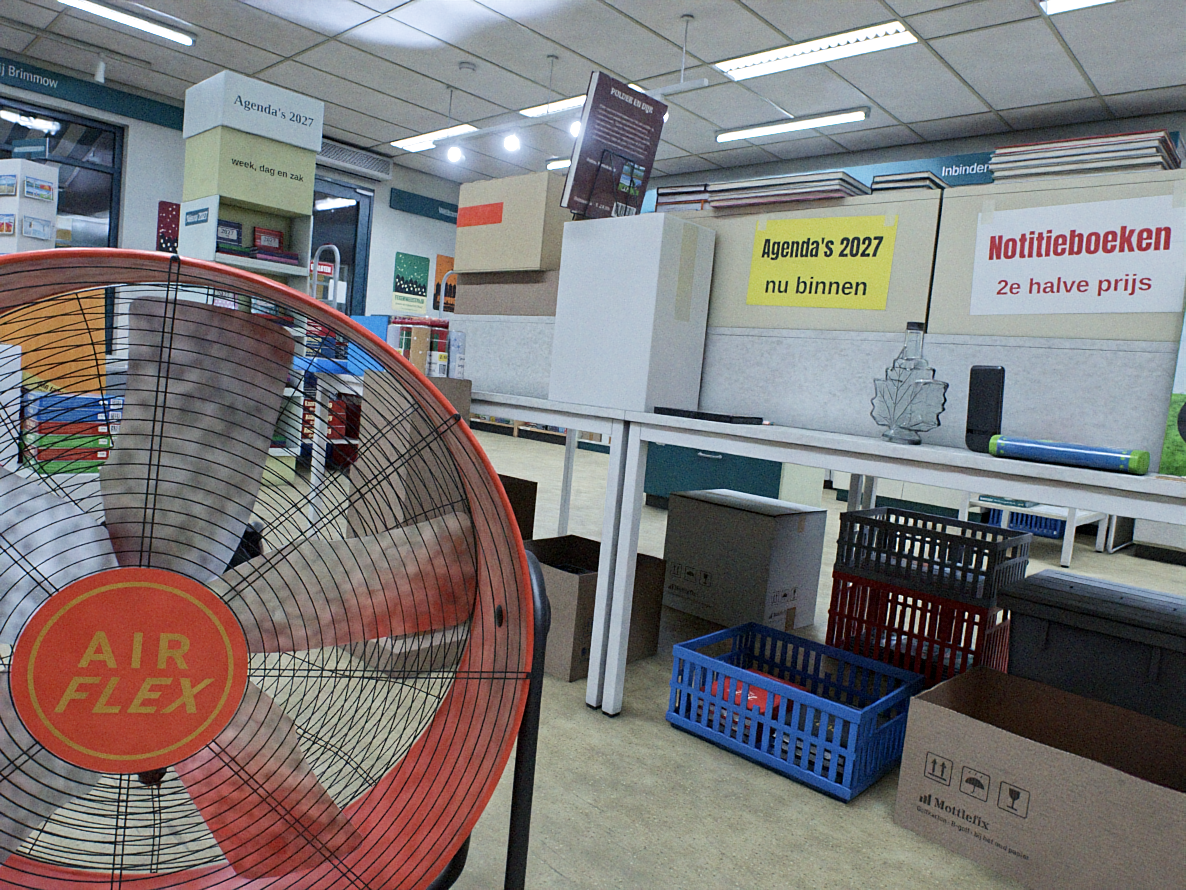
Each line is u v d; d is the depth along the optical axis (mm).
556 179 1836
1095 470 1055
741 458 4096
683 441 1510
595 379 1666
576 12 4296
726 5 4054
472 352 2028
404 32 4768
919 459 1196
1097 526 5055
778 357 1578
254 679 1650
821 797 1385
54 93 5862
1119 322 1184
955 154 5685
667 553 2519
